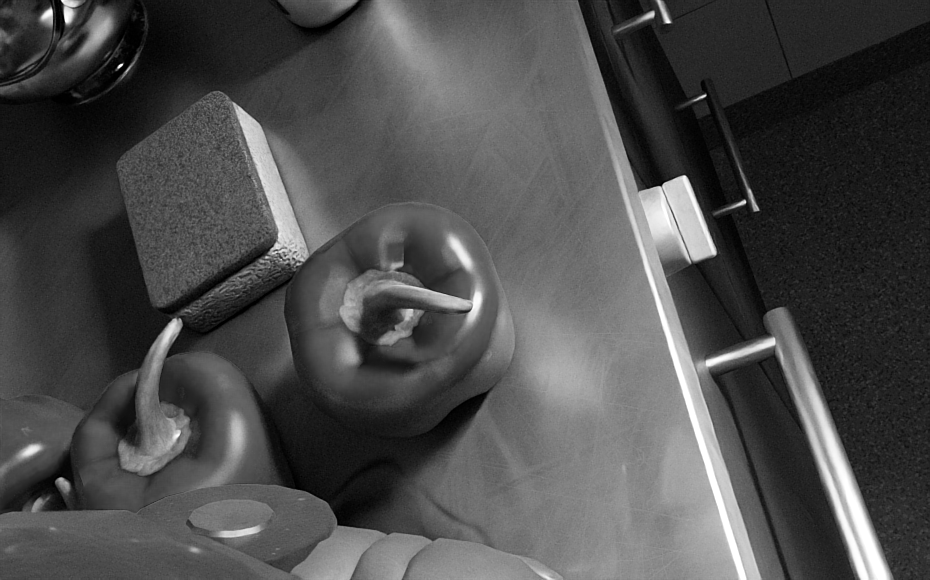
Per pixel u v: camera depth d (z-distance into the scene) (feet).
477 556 0.329
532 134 1.469
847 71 4.420
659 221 1.580
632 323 1.294
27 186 1.918
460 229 1.221
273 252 1.497
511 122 1.493
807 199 4.456
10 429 1.359
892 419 3.975
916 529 3.797
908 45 4.341
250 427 1.254
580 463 1.254
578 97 1.459
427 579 0.317
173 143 1.627
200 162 1.584
